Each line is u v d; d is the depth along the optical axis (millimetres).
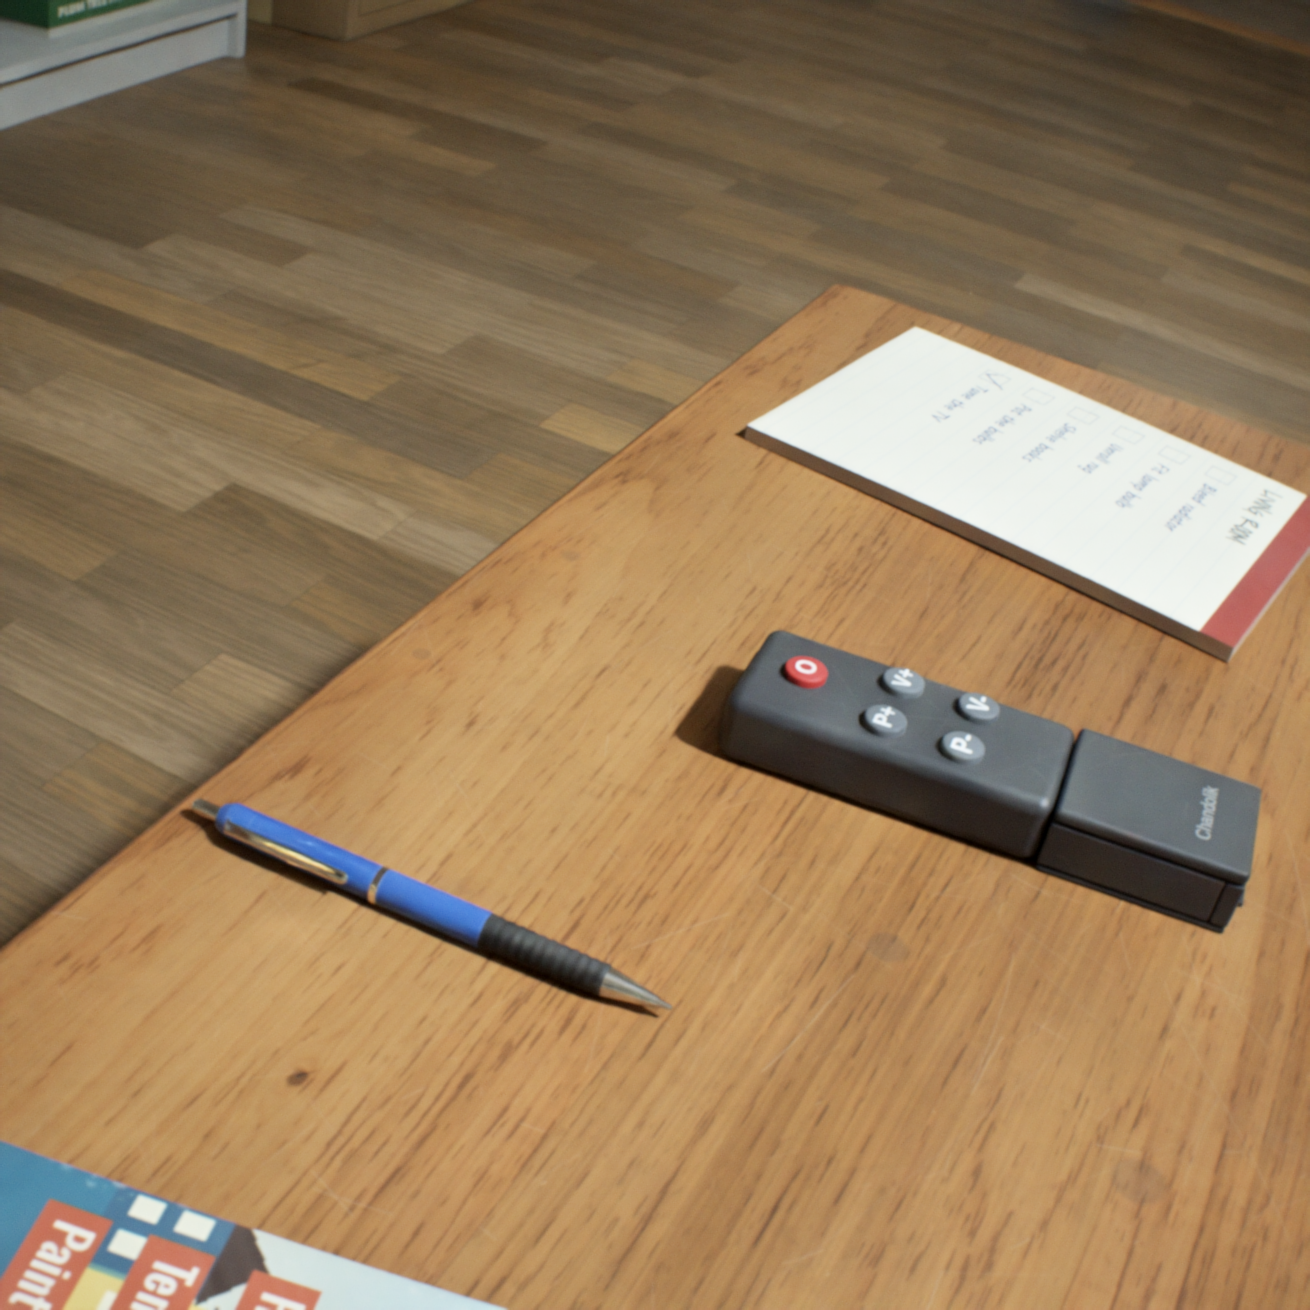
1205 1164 404
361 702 513
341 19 2501
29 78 2074
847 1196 385
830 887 472
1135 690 573
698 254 1976
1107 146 2613
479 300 1790
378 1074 398
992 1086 419
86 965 412
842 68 2754
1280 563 645
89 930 422
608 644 554
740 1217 377
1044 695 563
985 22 3209
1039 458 688
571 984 425
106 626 1241
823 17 3037
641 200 2100
